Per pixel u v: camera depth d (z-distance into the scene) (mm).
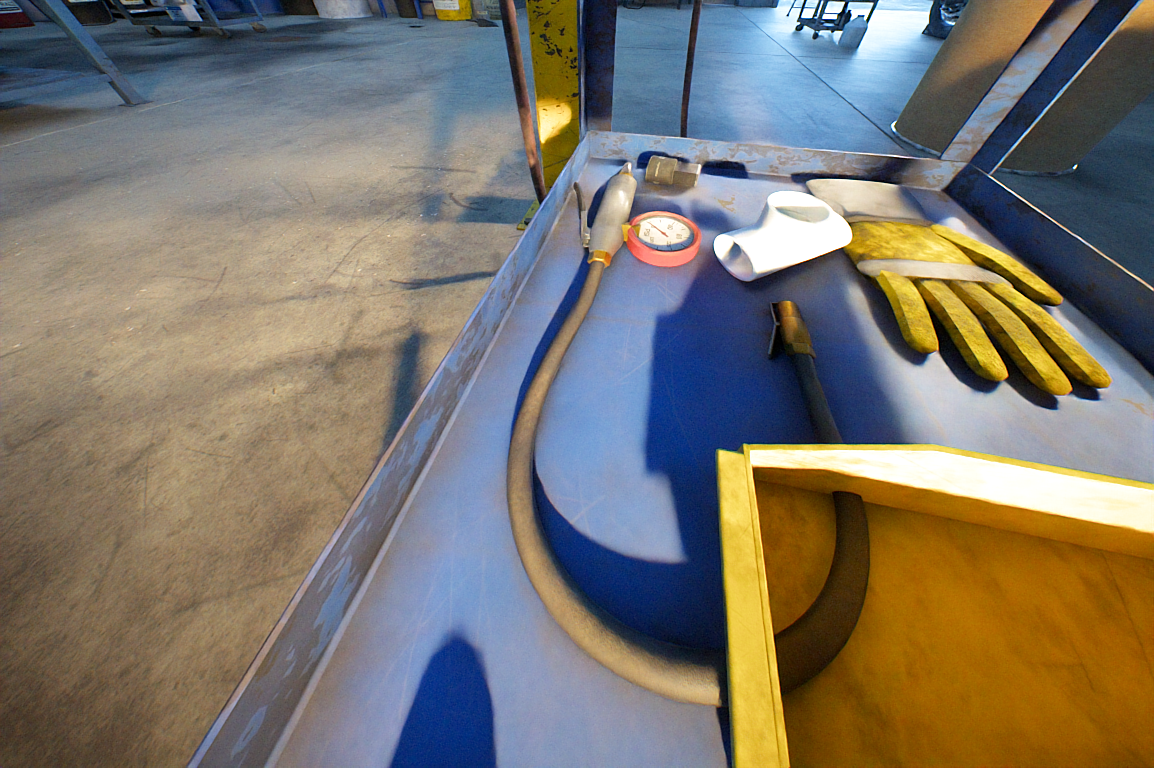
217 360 646
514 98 1956
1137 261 924
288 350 666
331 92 1981
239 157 1310
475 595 160
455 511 184
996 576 166
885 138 1584
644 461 205
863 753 128
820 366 256
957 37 1349
